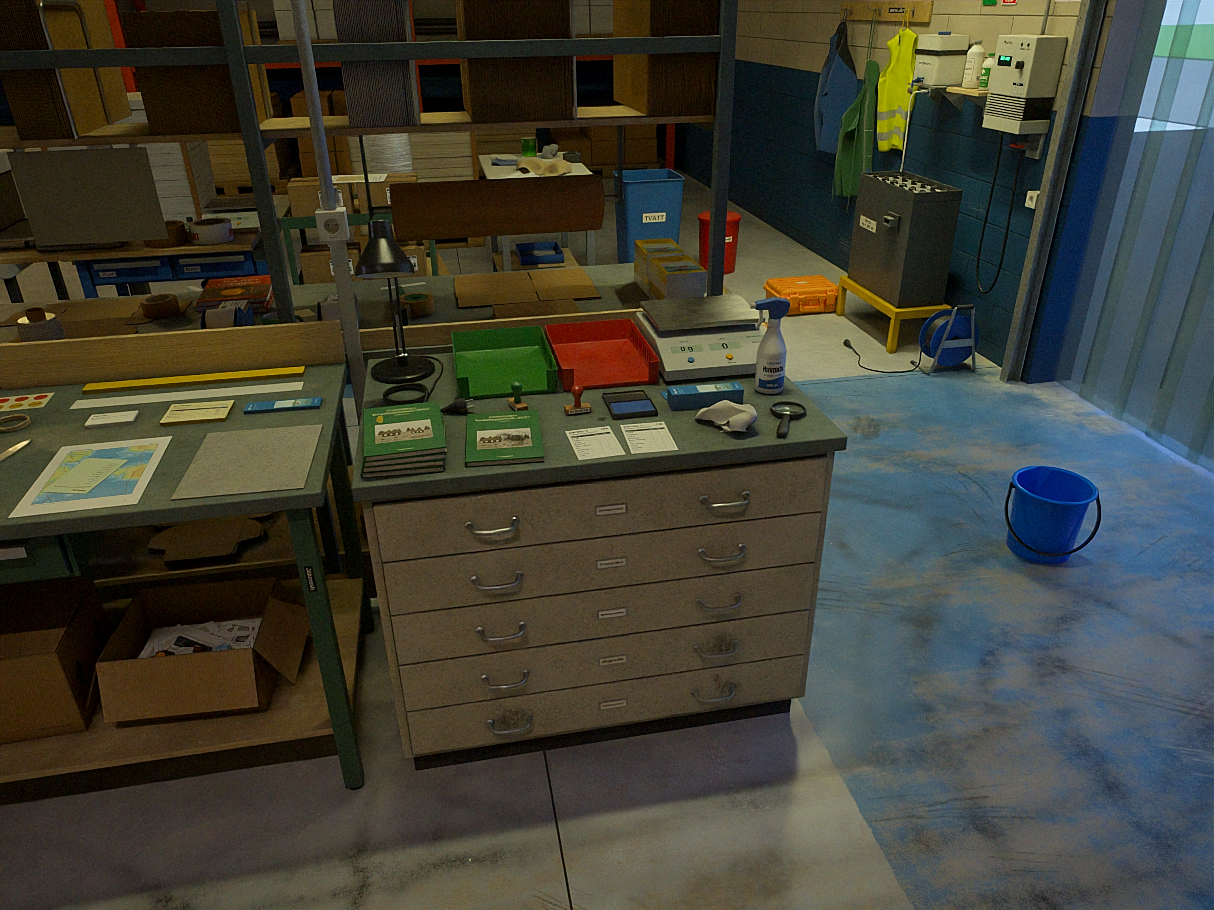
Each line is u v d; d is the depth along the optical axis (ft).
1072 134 12.981
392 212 7.824
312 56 6.717
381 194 13.597
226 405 7.017
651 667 7.176
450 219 7.960
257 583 7.669
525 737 7.264
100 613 7.468
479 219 8.015
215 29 6.893
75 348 7.409
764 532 6.760
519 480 6.078
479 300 9.460
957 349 15.047
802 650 7.419
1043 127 13.548
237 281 9.717
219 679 6.813
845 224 20.686
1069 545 9.939
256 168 7.264
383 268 6.337
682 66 7.693
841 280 17.685
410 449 5.952
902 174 16.845
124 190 7.237
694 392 6.865
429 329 8.214
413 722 6.955
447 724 7.034
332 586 8.622
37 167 7.039
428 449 5.960
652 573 6.733
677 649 7.141
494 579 6.475
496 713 7.080
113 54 6.732
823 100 20.013
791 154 23.362
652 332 7.711
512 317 8.675
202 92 7.068
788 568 6.973
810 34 21.502
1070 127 13.007
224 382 7.525
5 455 6.315
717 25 7.589
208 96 7.094
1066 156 13.150
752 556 6.846
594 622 6.844
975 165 15.522
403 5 7.086
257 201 7.383
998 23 14.521
